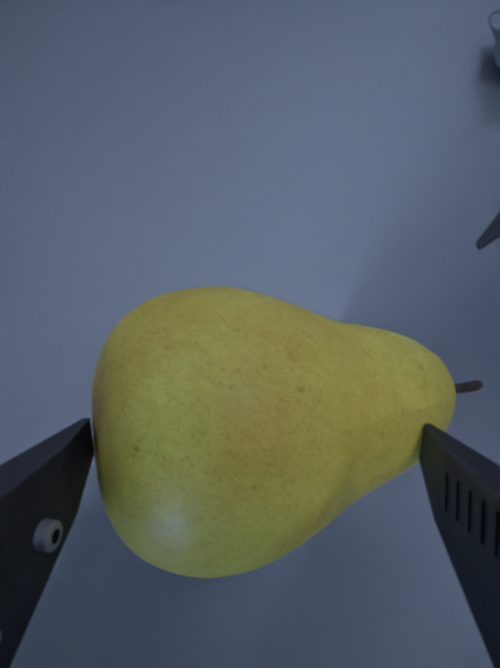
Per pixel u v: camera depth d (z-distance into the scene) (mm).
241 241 248
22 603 97
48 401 223
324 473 102
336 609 209
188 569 104
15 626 95
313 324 115
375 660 205
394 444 118
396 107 273
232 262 245
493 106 277
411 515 220
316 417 100
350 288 245
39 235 243
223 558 100
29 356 228
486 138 271
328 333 116
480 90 279
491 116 275
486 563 95
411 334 241
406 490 222
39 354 228
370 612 209
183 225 248
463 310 245
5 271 237
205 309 105
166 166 256
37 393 224
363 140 266
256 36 279
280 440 95
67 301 235
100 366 111
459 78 280
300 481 99
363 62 279
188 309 105
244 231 249
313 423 99
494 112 276
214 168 257
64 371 227
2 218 244
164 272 241
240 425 92
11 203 246
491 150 269
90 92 264
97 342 231
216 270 243
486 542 95
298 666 203
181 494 93
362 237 252
